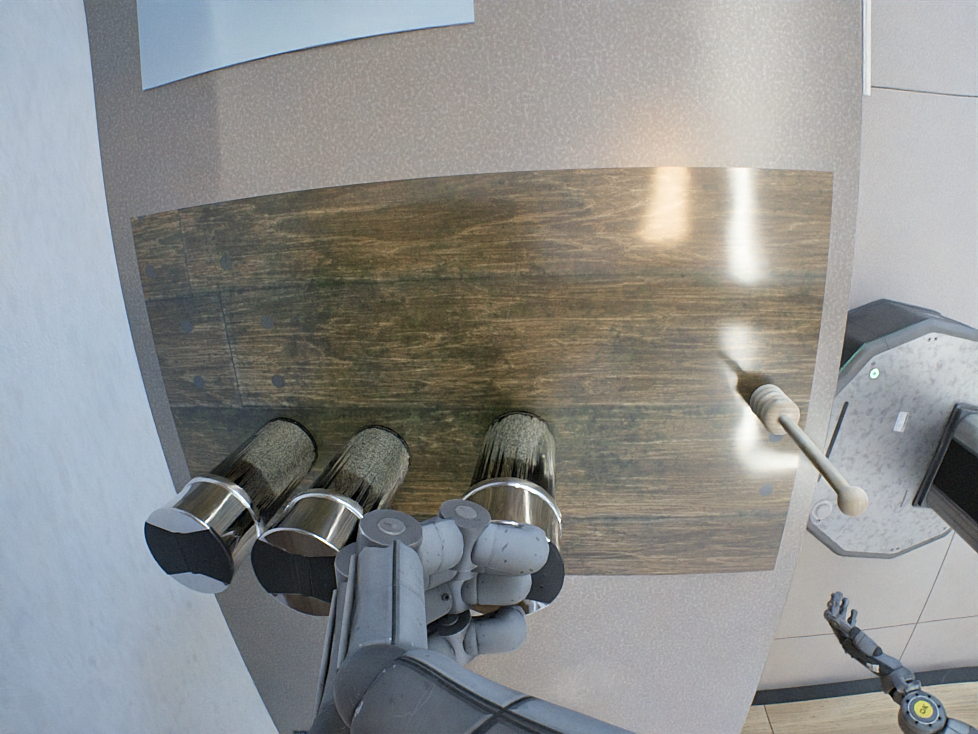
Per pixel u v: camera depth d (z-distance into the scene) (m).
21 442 0.223
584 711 0.387
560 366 0.287
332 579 0.211
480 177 0.257
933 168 0.967
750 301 0.263
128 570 0.298
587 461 0.305
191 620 0.356
